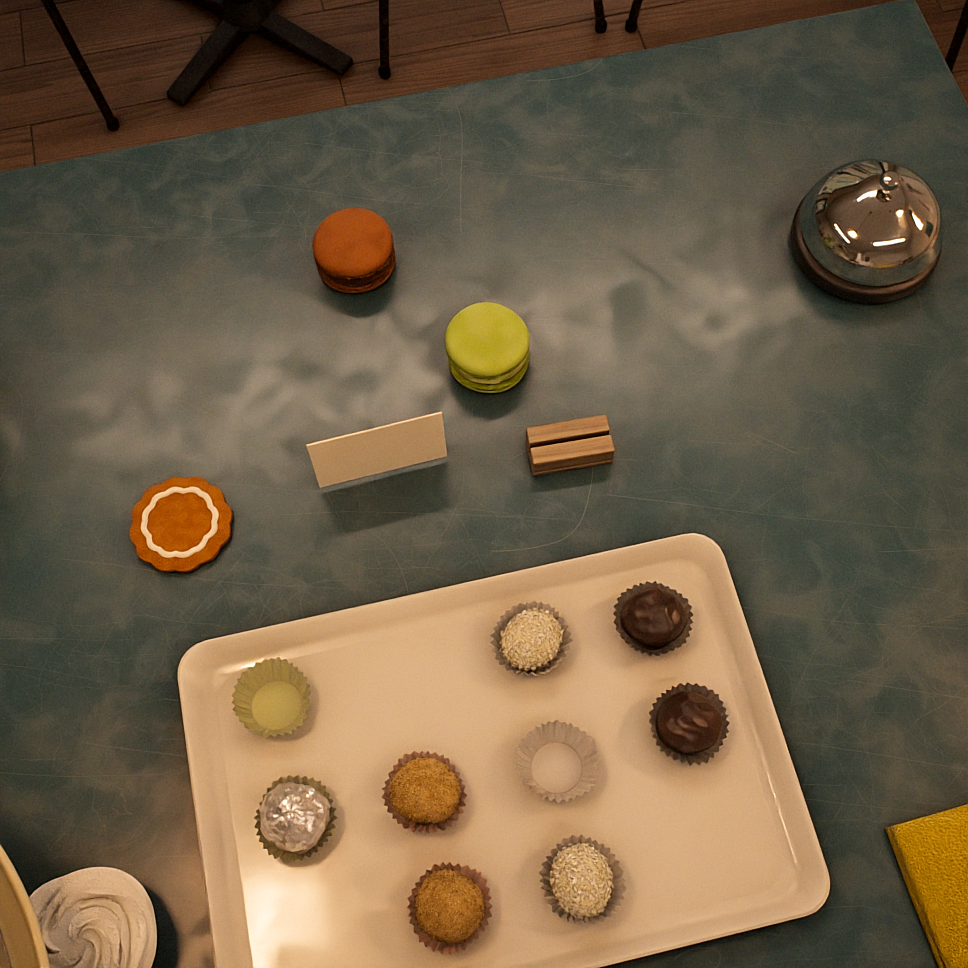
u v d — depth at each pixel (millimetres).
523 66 2482
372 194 759
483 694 628
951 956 571
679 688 618
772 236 742
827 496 672
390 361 711
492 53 2497
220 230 750
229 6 2460
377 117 784
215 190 763
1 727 628
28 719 629
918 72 791
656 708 615
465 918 561
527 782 604
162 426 696
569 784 609
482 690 629
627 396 699
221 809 606
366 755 616
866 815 603
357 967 576
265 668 627
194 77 2447
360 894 589
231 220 753
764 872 590
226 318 725
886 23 808
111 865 599
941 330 713
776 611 646
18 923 483
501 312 690
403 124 781
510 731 620
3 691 635
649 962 577
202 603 653
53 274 739
